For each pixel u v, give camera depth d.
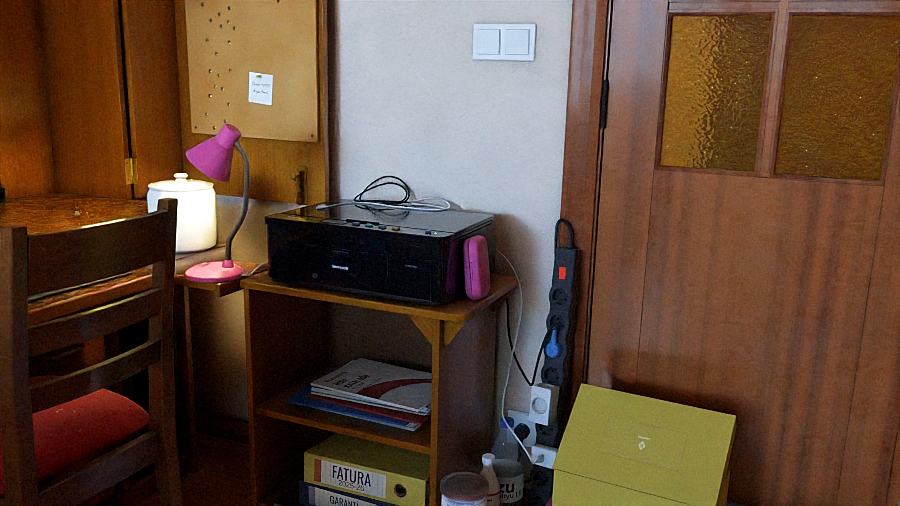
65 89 2.138
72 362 1.828
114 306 1.343
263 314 1.899
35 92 2.138
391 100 2.000
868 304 1.653
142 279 1.695
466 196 1.970
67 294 1.592
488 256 1.852
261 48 2.044
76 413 1.464
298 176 2.063
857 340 1.676
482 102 1.903
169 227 1.430
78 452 1.404
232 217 2.280
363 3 1.977
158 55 2.134
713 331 1.794
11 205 2.007
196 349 2.441
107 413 1.492
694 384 1.837
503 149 1.906
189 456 2.224
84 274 1.266
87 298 1.568
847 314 1.674
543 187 1.885
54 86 2.152
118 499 2.031
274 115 2.067
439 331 1.654
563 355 1.842
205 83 2.151
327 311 2.162
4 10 2.030
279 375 1.989
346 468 1.864
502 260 1.966
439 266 1.623
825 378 1.718
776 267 1.712
